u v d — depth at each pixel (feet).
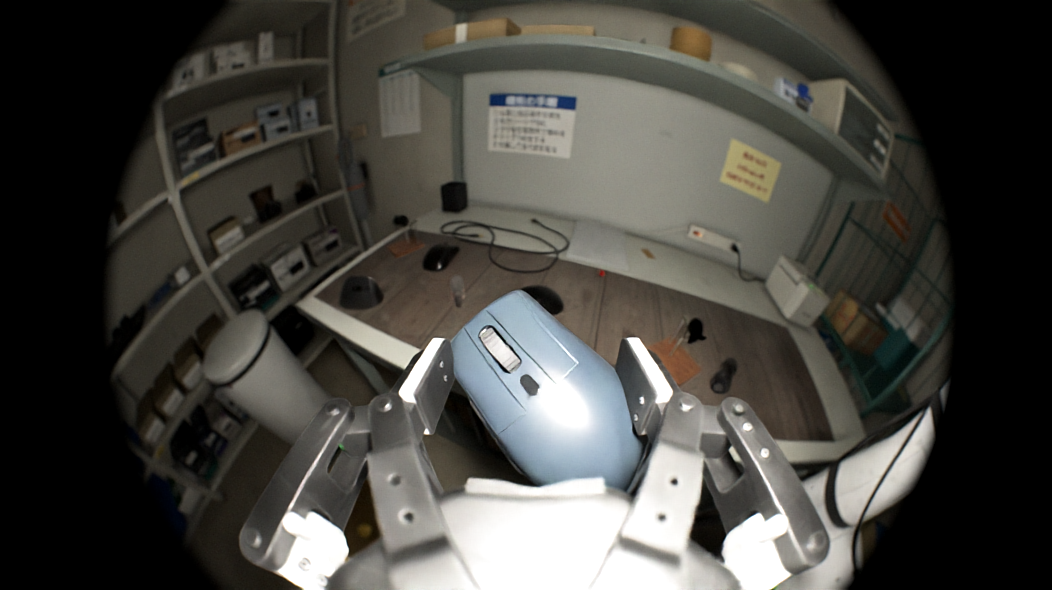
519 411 0.285
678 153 1.919
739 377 1.139
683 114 1.655
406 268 1.765
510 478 2.894
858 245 1.290
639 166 2.157
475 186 2.890
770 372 1.153
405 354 1.169
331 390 3.487
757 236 2.024
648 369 0.259
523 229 2.432
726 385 1.006
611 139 2.083
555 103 2.010
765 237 1.980
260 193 2.298
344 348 1.804
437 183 3.088
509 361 0.322
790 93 0.721
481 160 2.647
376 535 1.911
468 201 3.055
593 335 1.372
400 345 1.209
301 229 3.805
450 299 1.524
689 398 0.199
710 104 1.473
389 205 3.582
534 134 2.288
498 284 1.679
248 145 1.529
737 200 1.922
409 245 1.998
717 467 0.177
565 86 1.865
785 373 1.134
